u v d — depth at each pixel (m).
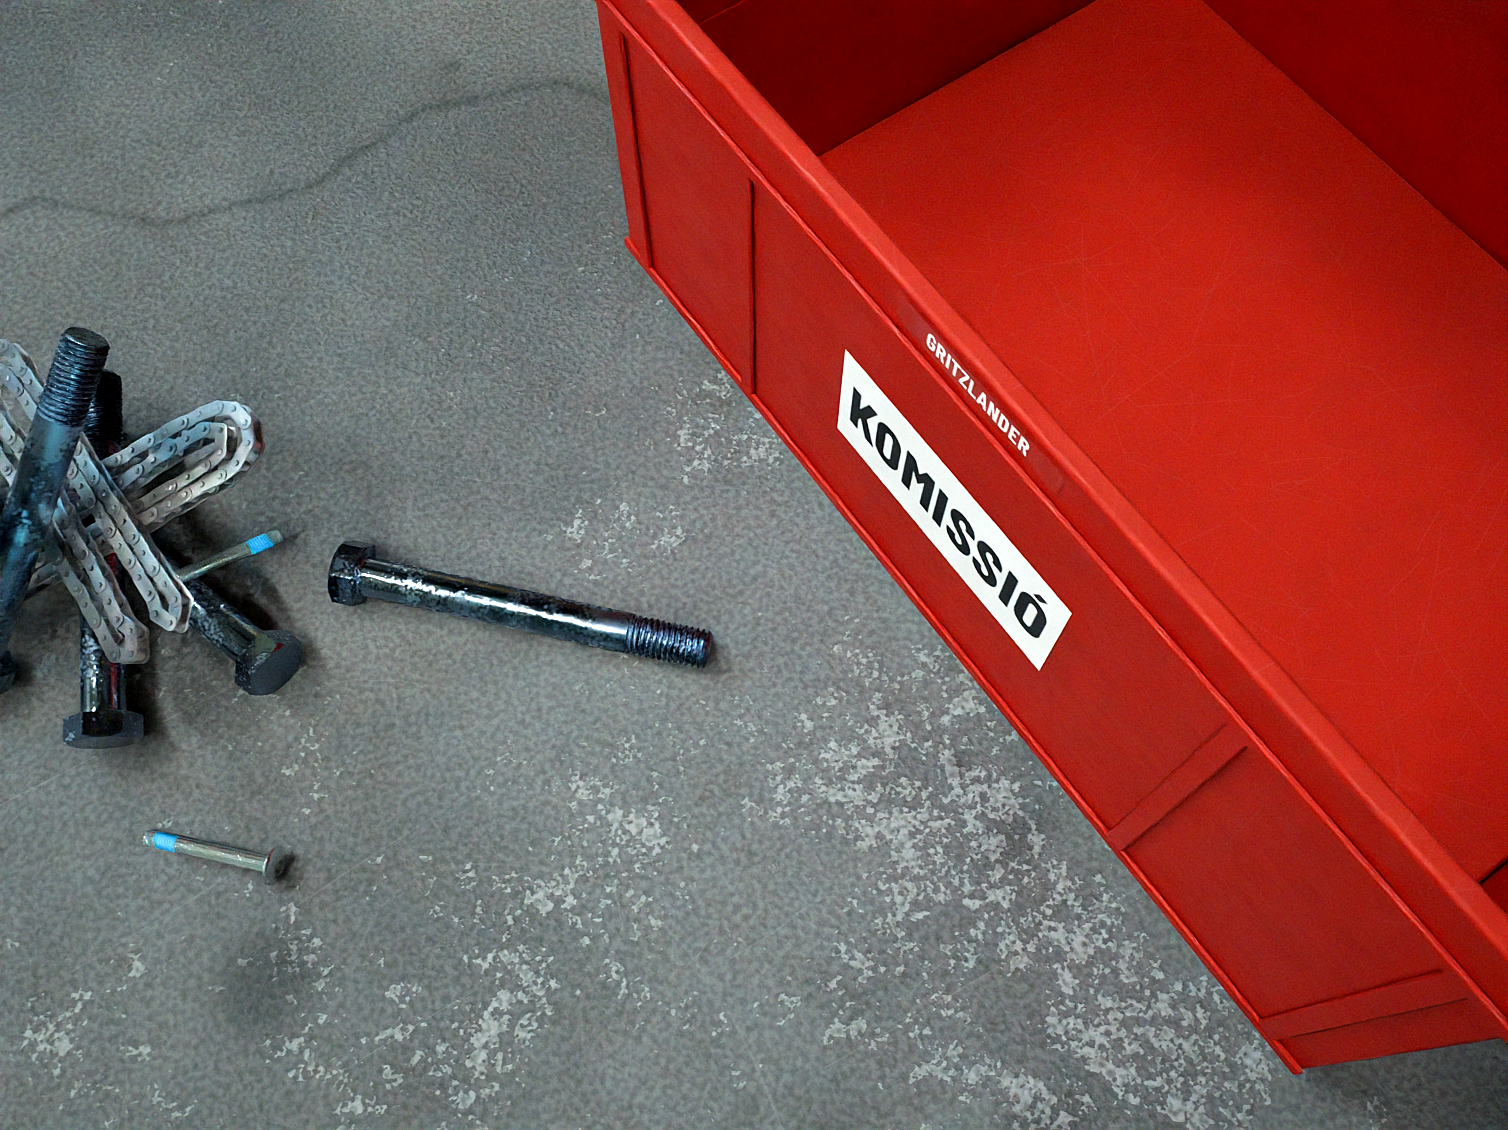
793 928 0.459
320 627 0.505
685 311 0.541
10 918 0.462
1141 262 0.554
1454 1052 0.441
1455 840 0.456
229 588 0.512
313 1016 0.448
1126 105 0.588
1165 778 0.392
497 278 0.570
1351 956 0.352
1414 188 0.571
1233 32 0.605
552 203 0.586
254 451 0.461
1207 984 0.450
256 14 0.633
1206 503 0.508
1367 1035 0.370
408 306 0.564
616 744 0.486
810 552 0.517
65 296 0.568
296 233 0.580
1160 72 0.596
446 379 0.550
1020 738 0.486
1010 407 0.348
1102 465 0.515
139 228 0.582
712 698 0.493
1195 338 0.539
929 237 0.560
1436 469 0.514
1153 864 0.438
